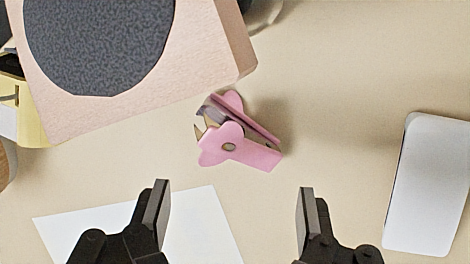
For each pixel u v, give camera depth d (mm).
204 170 317
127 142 331
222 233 328
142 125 322
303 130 284
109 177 349
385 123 266
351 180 285
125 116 136
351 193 288
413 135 240
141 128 323
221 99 285
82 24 130
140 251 172
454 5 228
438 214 249
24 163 381
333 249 179
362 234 294
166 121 314
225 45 119
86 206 369
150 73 129
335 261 180
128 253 176
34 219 400
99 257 170
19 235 423
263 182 305
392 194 264
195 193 324
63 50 135
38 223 399
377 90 261
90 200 364
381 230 289
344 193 289
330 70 266
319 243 182
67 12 130
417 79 251
